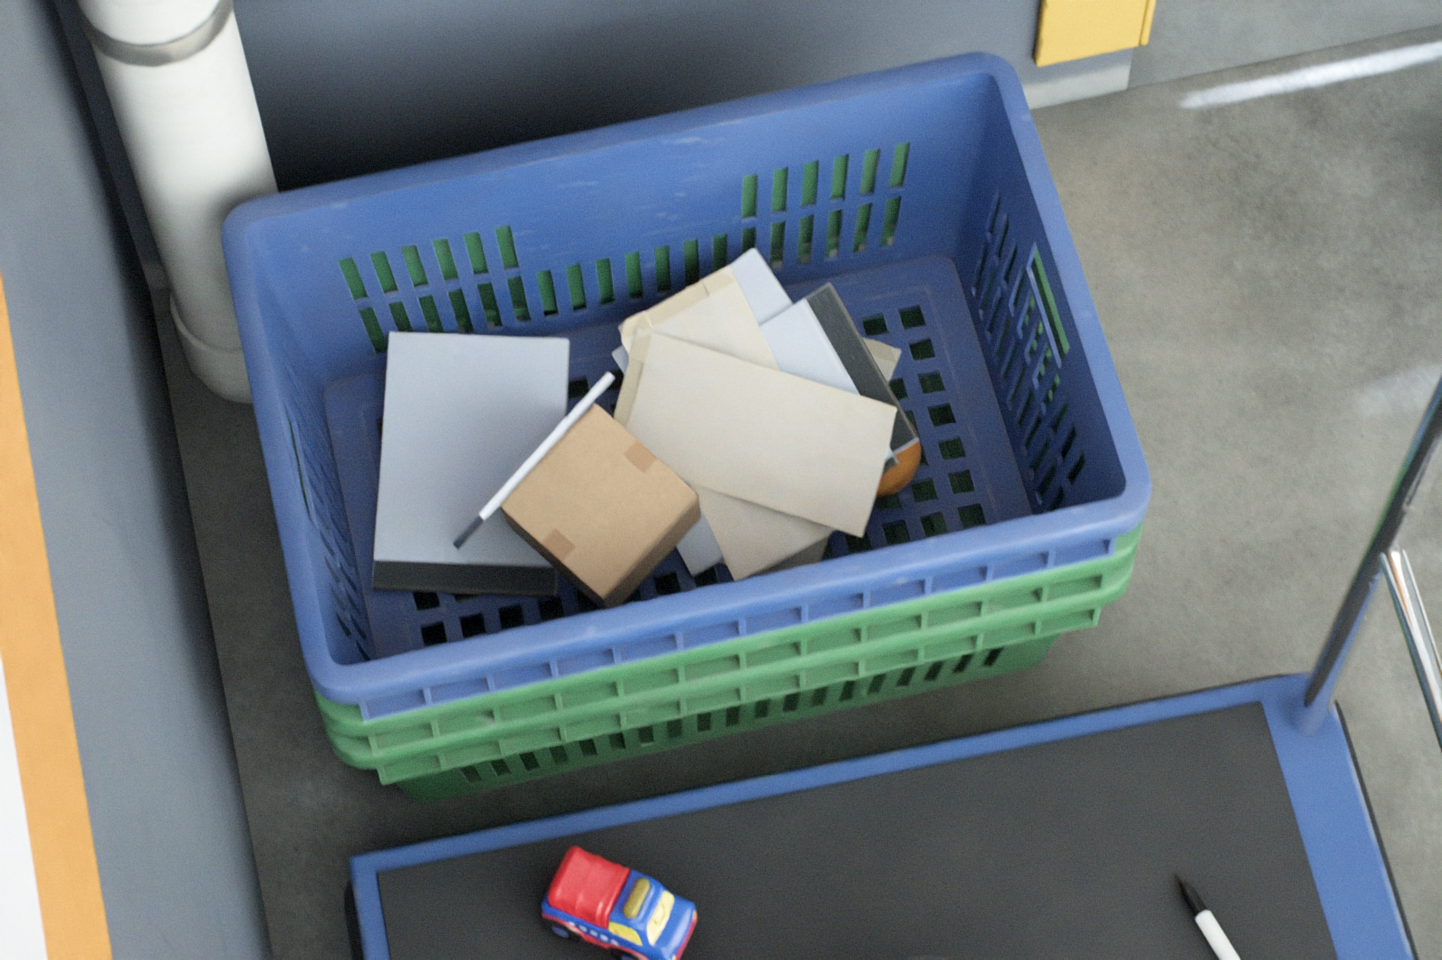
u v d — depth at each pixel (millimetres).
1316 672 2324
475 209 2452
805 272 2612
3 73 1868
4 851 1208
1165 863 2361
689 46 2631
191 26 2249
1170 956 2331
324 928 2517
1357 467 2686
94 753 1577
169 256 2528
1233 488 2679
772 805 2382
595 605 2631
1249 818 2376
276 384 2352
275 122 2589
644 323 2530
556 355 2543
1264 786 2387
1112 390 2334
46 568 1544
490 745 2406
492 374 2538
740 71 2681
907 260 2631
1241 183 2807
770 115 2443
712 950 2334
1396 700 2595
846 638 2377
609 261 2554
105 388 2097
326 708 2295
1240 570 2646
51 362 1782
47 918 1285
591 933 2302
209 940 1982
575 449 2411
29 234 1815
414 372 2537
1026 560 2338
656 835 2373
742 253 2598
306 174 2664
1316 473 2684
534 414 2531
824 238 2581
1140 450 2313
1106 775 2391
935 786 2388
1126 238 2783
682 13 2588
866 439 2450
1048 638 2538
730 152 2467
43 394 1703
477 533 2507
